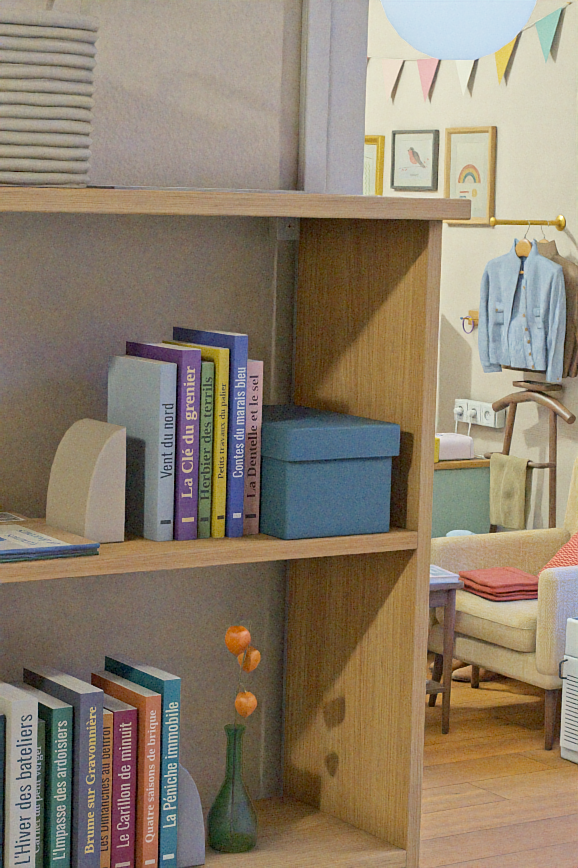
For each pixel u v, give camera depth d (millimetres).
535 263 7880
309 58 2397
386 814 2310
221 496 2161
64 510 2136
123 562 2054
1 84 1926
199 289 2373
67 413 2302
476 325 8463
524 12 5004
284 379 2447
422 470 2235
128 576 2366
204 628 2428
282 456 2153
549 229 8087
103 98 2282
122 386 2179
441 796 6415
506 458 8036
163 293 2349
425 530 2246
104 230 2301
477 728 7234
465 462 8274
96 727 2088
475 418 8436
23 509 2287
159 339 2353
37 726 2071
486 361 8126
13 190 1911
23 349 2265
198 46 2337
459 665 8047
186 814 2193
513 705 7571
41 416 2286
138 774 2147
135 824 2156
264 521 2193
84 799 2090
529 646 6990
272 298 2426
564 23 7968
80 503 2107
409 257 2234
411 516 2249
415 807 2281
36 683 2154
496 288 8067
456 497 8295
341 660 2372
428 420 2231
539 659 6929
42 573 2008
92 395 2316
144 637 2386
